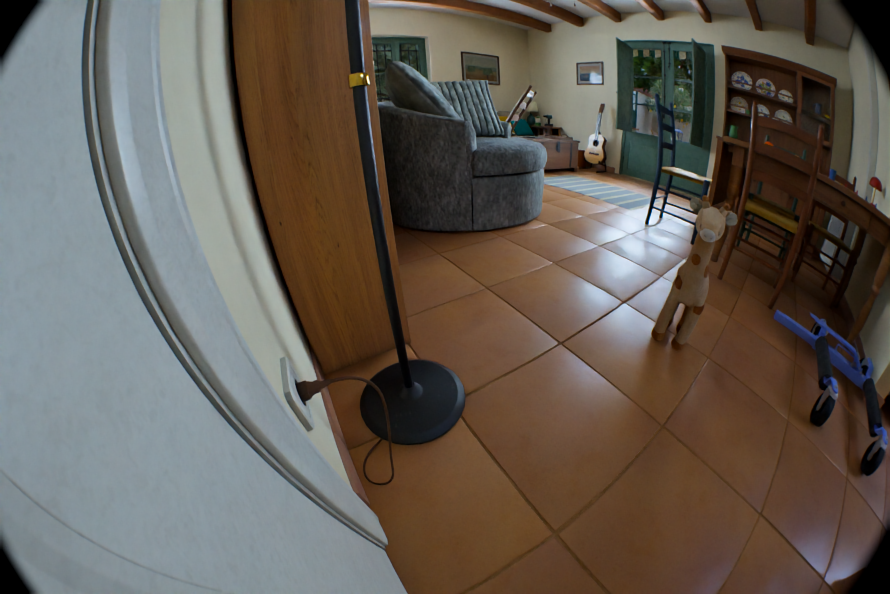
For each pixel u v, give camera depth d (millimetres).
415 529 452
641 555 327
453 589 347
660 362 732
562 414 648
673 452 492
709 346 744
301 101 453
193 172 178
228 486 106
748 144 776
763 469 346
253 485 134
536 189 1686
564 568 351
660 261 1274
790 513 206
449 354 859
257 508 122
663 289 1057
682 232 1643
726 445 451
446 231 1665
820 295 838
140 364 76
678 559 287
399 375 762
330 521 239
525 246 1465
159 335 98
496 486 519
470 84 1909
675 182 2918
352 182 597
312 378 611
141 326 84
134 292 83
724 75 1560
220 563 63
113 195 68
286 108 446
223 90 300
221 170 275
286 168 510
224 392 143
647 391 657
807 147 1008
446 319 1001
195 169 183
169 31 90
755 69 1140
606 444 557
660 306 961
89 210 52
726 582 187
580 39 2999
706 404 570
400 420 645
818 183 483
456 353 861
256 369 207
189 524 62
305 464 228
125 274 78
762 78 1125
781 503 245
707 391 603
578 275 1192
